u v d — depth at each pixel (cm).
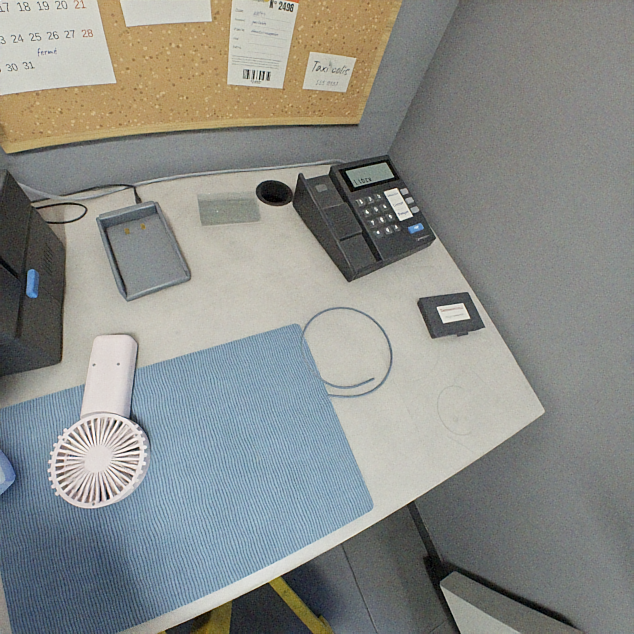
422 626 87.8
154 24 29.5
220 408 34.7
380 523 99.6
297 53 38.9
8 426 28.3
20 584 22.9
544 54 32.5
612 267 33.6
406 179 62.9
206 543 28.6
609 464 39.0
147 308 38.1
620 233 31.8
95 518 27.1
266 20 33.6
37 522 25.5
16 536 24.5
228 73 38.0
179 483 30.4
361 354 42.4
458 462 38.7
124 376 30.9
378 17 37.7
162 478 30.2
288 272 45.6
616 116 28.4
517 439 54.2
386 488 35.3
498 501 62.5
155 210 42.3
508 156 41.7
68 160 40.2
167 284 38.9
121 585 25.2
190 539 28.4
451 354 46.0
